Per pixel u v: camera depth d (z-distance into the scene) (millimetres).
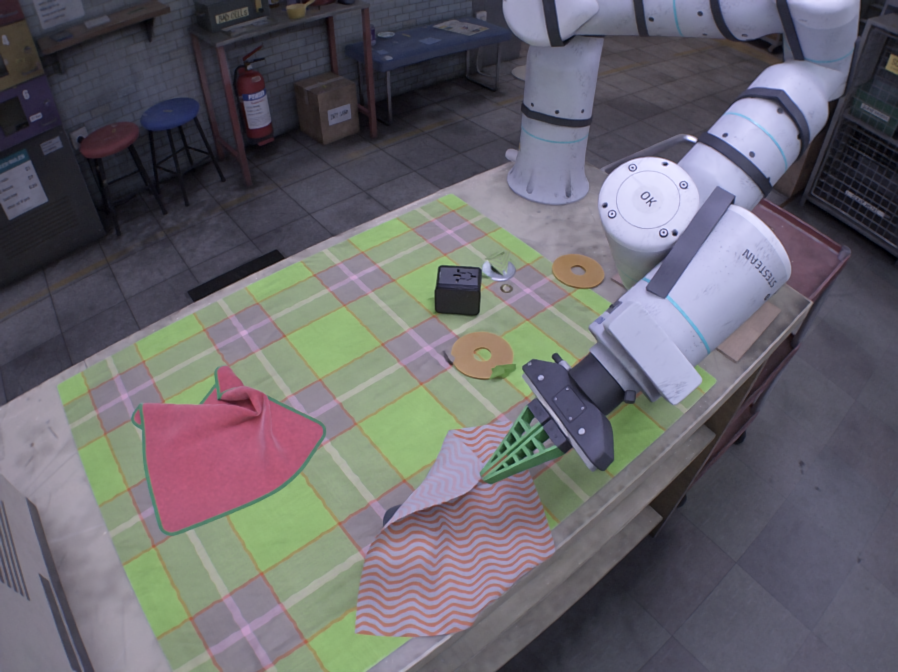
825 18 534
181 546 602
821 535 1545
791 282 1155
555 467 681
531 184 1056
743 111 609
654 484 1110
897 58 1993
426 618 558
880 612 1360
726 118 624
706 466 1554
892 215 2419
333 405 740
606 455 517
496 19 3685
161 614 547
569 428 540
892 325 2176
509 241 974
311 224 2556
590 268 926
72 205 2335
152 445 690
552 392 569
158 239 2500
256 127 2872
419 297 878
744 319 513
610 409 547
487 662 1239
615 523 1055
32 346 2046
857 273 2411
